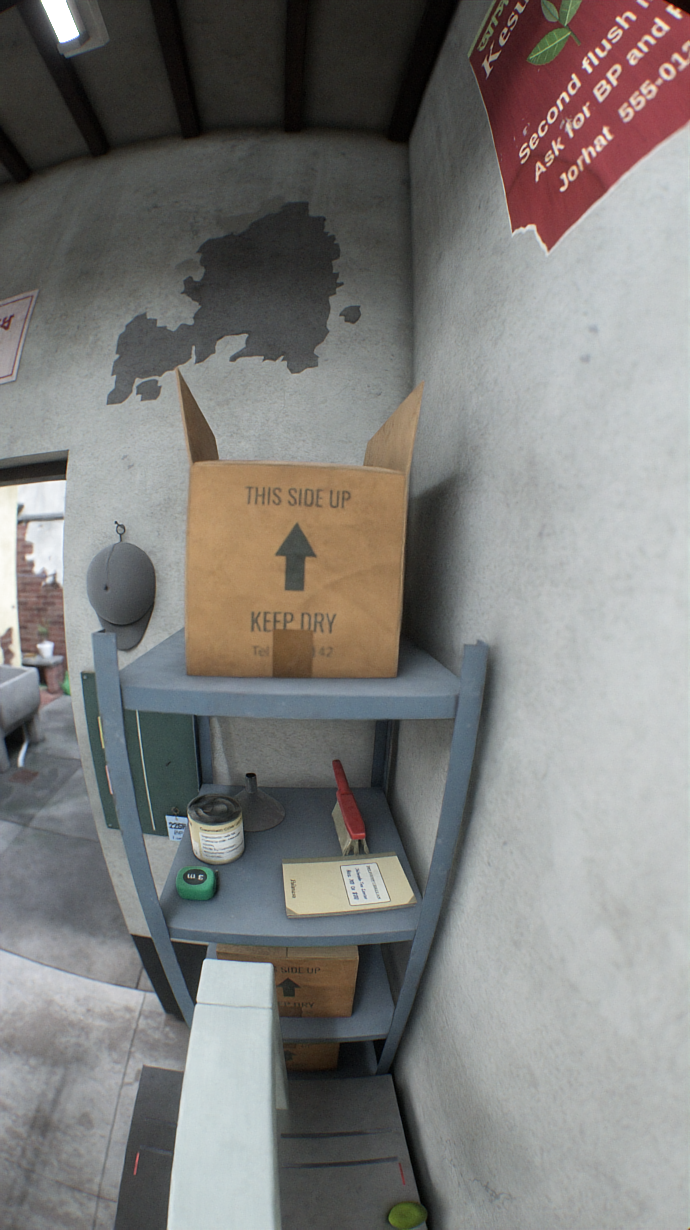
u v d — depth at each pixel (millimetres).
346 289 819
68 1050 792
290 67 402
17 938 1260
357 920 558
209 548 471
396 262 814
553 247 278
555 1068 203
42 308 728
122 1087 718
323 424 875
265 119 635
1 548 3320
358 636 515
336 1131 412
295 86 481
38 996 992
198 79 414
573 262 259
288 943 519
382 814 870
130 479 849
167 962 506
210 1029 325
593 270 236
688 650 202
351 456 894
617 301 221
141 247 732
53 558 4655
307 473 474
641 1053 131
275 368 842
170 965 508
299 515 481
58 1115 473
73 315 748
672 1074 96
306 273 799
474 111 318
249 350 826
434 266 653
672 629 217
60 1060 728
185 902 557
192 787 969
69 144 523
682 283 152
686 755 194
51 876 1785
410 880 656
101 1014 1035
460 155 421
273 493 472
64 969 1201
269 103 564
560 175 220
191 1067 264
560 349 316
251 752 981
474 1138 251
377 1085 539
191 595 477
